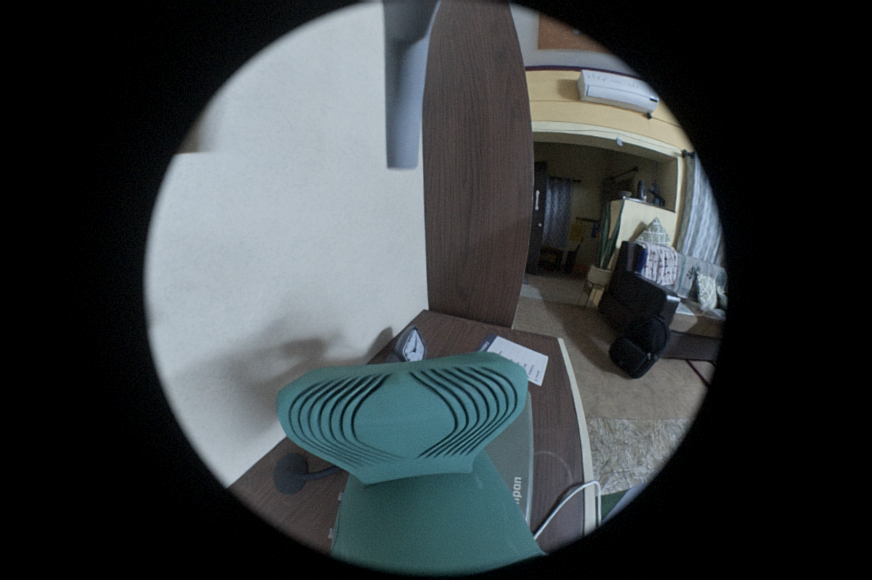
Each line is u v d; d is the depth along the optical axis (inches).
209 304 2.76
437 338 15.00
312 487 3.08
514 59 5.84
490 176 12.43
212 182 2.08
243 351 3.99
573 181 87.85
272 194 4.47
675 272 21.87
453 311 20.07
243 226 3.71
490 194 13.12
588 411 18.43
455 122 11.36
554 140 44.45
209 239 2.55
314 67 2.90
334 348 8.98
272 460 3.41
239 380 3.58
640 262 29.08
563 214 99.78
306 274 6.91
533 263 95.62
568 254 102.90
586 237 98.77
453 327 16.60
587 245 100.41
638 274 30.26
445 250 17.48
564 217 101.44
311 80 3.28
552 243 113.66
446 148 12.94
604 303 46.24
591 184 81.20
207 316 2.67
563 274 100.70
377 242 11.50
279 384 5.43
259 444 3.47
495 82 7.90
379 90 6.99
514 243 13.85
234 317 3.73
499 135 10.41
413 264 16.81
